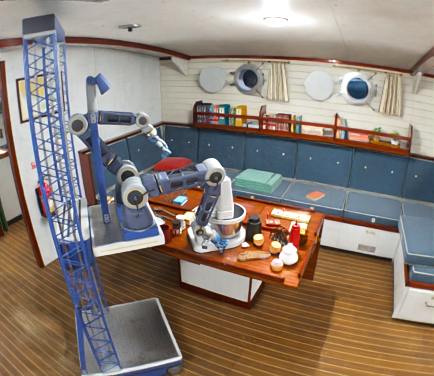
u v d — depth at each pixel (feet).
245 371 5.735
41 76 7.756
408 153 8.746
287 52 9.475
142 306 6.829
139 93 11.888
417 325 6.190
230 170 12.654
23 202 8.022
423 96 8.392
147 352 5.573
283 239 5.999
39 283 8.185
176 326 7.008
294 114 10.844
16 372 5.153
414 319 6.207
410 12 3.193
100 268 9.072
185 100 12.687
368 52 7.388
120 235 4.637
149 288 8.304
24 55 2.917
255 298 7.740
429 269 6.014
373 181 9.936
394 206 9.141
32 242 8.494
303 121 10.174
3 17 3.275
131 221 4.481
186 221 6.654
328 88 9.685
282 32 6.709
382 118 9.378
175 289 8.284
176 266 9.255
